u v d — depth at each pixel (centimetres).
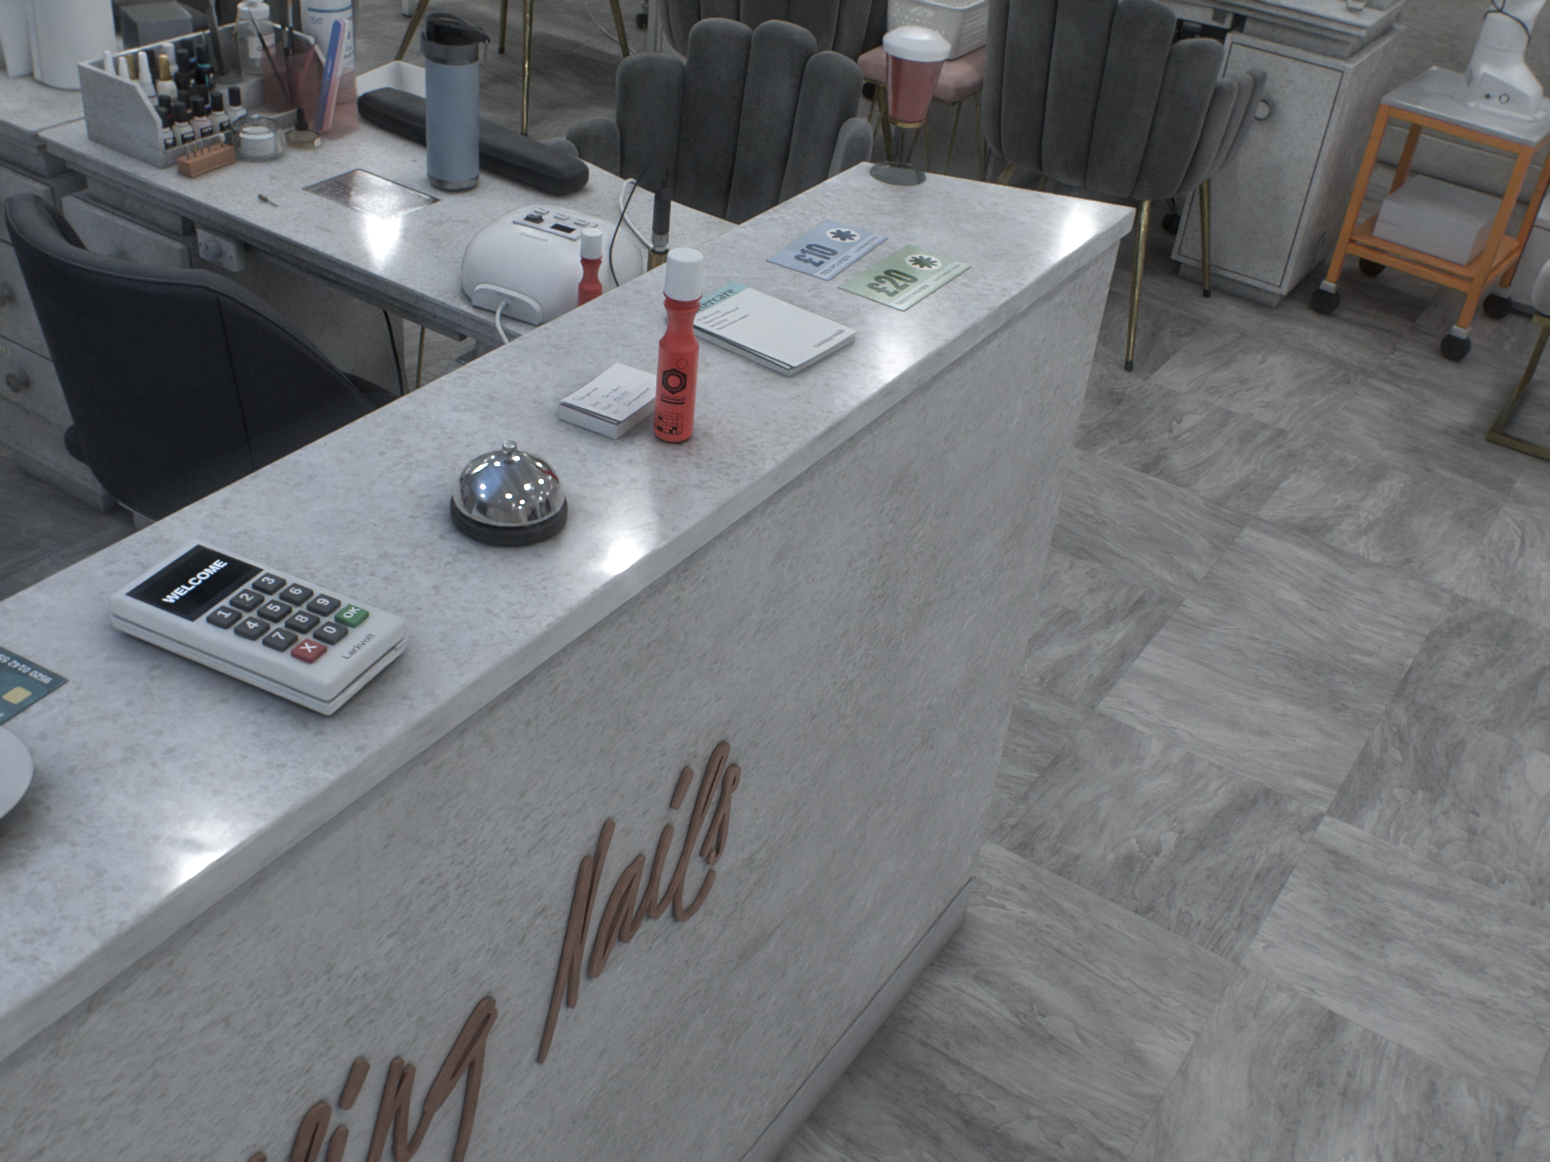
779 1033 194.0
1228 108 379.7
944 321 156.7
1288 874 263.7
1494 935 257.0
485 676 108.1
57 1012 85.7
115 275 208.4
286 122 273.9
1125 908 254.0
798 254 165.6
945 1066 226.2
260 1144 108.5
